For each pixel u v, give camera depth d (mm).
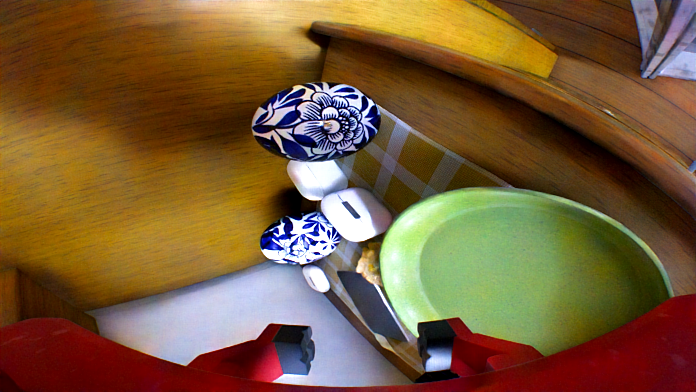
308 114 146
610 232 88
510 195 121
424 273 204
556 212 113
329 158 173
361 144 176
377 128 182
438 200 149
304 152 158
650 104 446
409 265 207
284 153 159
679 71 283
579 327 106
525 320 138
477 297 168
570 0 493
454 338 65
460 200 147
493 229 147
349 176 256
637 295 78
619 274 88
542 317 128
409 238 193
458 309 185
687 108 352
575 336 107
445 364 65
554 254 118
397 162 202
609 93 536
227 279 419
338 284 362
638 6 286
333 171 250
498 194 125
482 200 140
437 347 66
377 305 278
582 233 104
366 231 199
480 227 154
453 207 158
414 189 196
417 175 190
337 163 265
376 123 177
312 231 254
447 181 171
